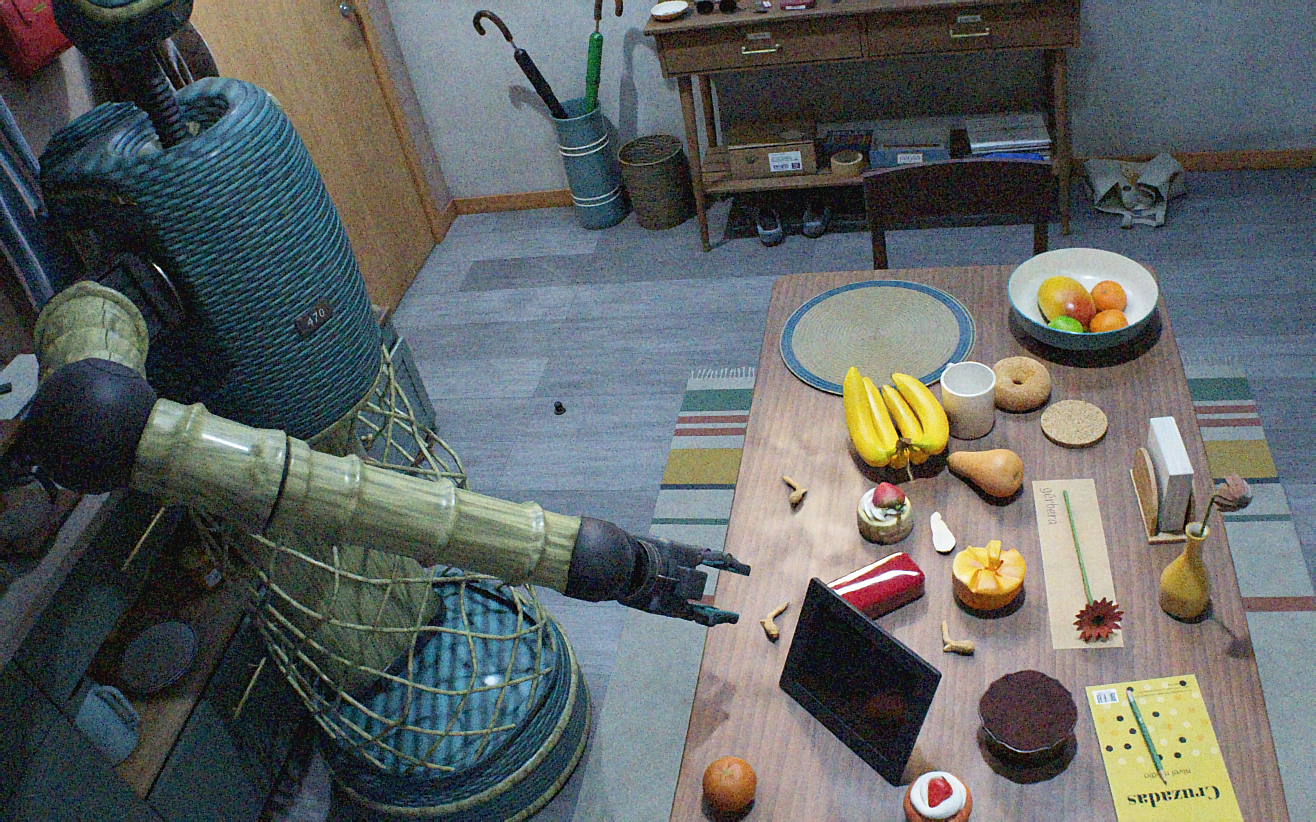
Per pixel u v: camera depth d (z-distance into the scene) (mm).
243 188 1328
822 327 1893
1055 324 1685
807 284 2014
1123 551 1398
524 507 1036
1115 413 1599
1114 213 3315
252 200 1340
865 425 1608
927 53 2970
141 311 1315
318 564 1685
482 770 1982
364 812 2101
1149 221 3241
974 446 1607
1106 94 3324
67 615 1633
